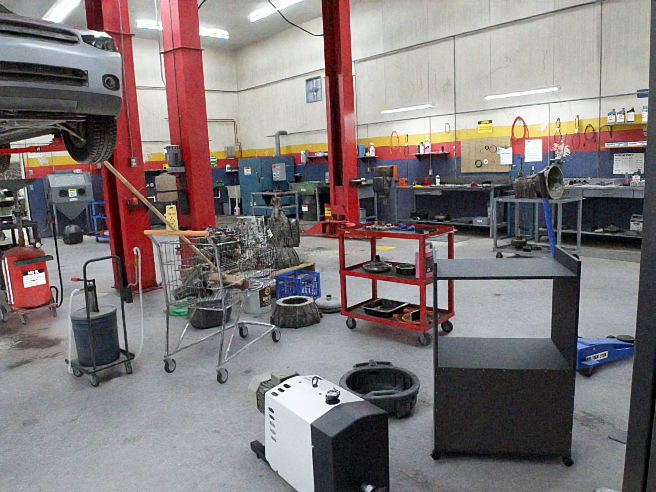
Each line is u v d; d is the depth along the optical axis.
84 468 2.337
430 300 4.907
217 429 2.661
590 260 6.320
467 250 7.418
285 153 13.365
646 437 0.405
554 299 2.388
